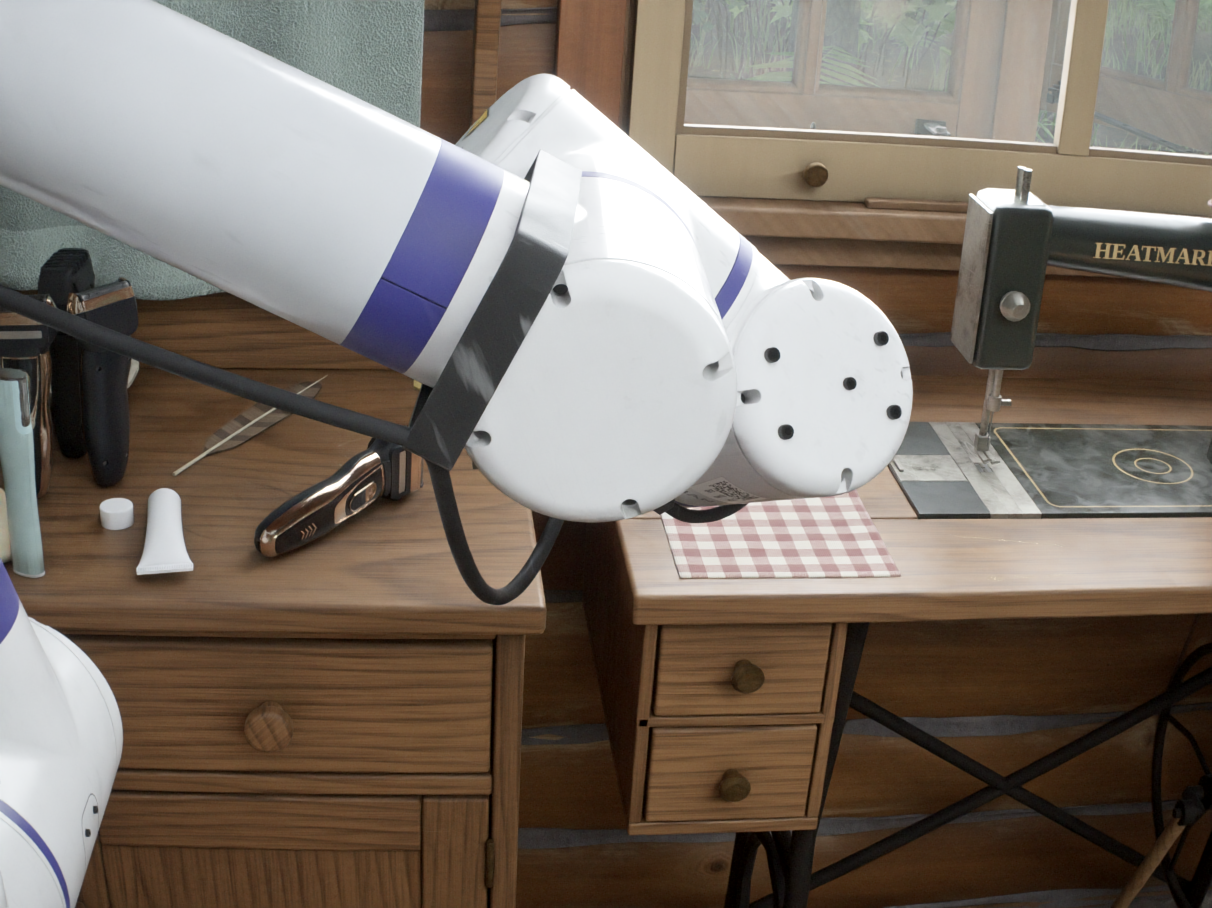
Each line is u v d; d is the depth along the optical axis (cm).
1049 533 127.5
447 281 58.5
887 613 117.8
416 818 121.4
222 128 56.1
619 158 70.8
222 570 114.0
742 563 119.9
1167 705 164.2
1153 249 129.2
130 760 116.3
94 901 121.6
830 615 117.3
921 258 153.9
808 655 120.7
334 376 147.3
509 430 58.2
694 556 120.4
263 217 56.9
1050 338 162.1
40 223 133.7
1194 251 129.3
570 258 57.2
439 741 118.5
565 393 57.7
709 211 75.3
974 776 165.7
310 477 128.4
